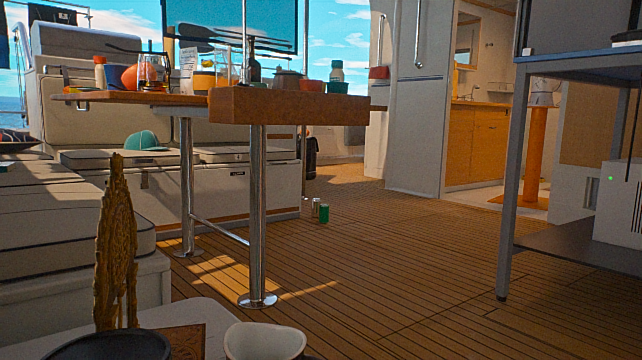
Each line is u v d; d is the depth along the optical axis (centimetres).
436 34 360.6
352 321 145.7
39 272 75.1
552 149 483.9
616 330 147.2
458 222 289.2
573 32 179.4
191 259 201.7
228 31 295.6
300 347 37.4
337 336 135.7
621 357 130.5
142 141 230.4
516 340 137.4
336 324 143.3
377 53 466.8
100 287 37.9
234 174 248.6
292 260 204.1
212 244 225.9
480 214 315.7
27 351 60.0
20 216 87.1
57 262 76.5
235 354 39.2
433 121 369.1
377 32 464.6
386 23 453.8
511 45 511.5
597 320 153.8
